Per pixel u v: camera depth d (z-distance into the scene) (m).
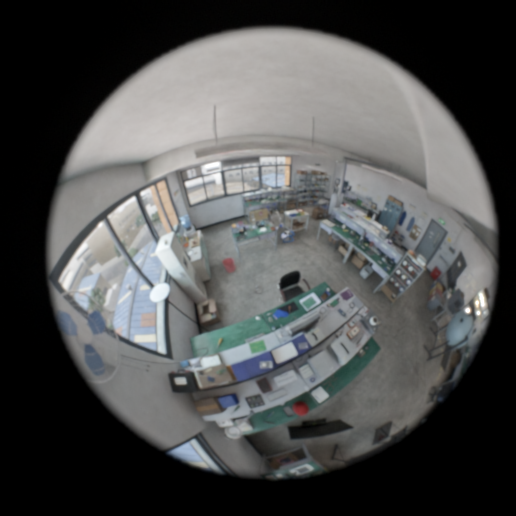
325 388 0.933
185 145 1.366
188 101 0.267
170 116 0.339
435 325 1.320
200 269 2.850
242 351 1.146
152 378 0.378
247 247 4.262
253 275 3.392
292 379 0.861
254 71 0.151
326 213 5.939
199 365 0.944
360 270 3.401
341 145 2.042
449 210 1.414
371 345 1.255
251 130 1.387
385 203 4.198
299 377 0.910
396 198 3.827
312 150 0.933
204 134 1.115
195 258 2.668
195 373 0.644
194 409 0.464
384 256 2.722
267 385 0.841
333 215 4.143
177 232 2.950
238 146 0.713
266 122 1.026
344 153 2.799
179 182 3.631
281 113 0.733
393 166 2.177
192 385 0.530
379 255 2.762
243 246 4.305
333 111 0.523
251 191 5.362
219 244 4.416
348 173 5.734
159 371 0.514
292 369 0.987
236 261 3.782
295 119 0.885
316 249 4.152
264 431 0.674
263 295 2.942
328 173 6.447
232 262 3.547
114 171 0.477
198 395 0.645
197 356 1.234
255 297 2.901
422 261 1.530
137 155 0.670
